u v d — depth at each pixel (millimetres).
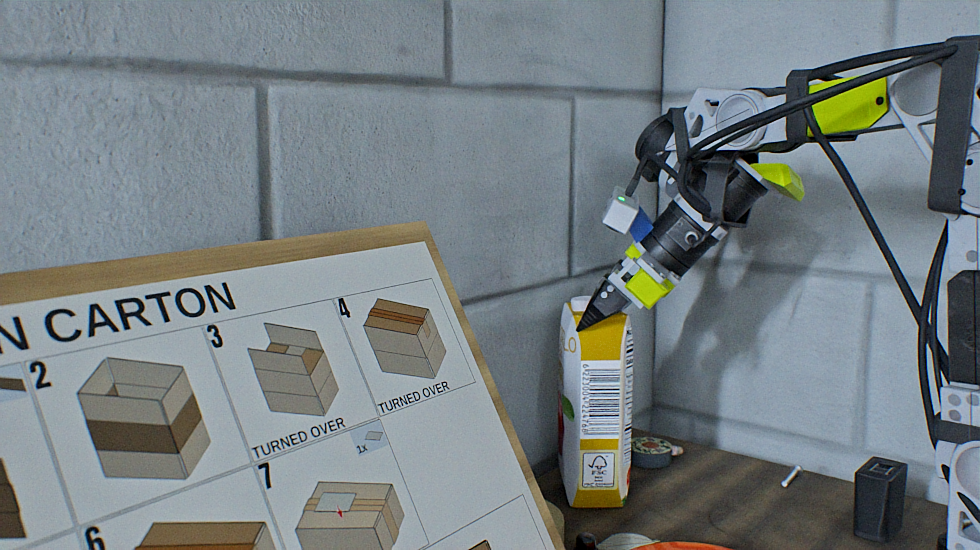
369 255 630
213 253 539
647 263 736
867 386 977
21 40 492
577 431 816
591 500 832
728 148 726
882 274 952
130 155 548
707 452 978
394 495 556
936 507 840
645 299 736
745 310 1055
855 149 951
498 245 853
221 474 482
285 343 547
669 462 941
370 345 595
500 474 629
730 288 1064
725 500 854
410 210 751
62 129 514
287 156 643
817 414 1017
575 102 936
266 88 625
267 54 620
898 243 937
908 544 766
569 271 963
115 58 536
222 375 507
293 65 638
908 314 940
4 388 424
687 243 765
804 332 1013
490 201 836
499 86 833
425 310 646
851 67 629
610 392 808
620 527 797
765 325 1042
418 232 678
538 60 873
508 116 843
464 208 807
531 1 854
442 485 587
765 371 1050
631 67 1016
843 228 970
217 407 497
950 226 601
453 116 781
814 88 666
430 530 565
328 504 520
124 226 550
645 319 1109
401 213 742
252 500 488
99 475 437
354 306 599
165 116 564
